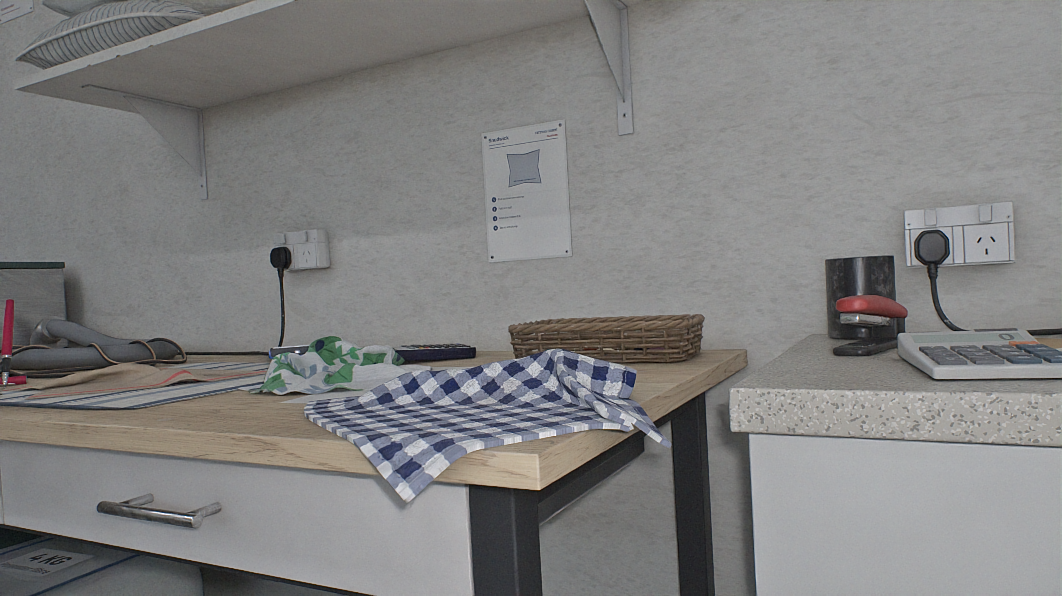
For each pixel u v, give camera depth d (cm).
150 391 90.5
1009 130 88.4
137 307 168.3
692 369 84.9
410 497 47.1
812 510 55.4
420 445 50.6
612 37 107.1
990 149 89.4
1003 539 49.7
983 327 90.6
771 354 102.7
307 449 56.2
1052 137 86.5
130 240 168.3
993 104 89.1
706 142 105.5
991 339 63.8
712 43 104.5
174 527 72.2
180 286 160.9
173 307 162.3
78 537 80.0
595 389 63.3
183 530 71.6
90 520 78.8
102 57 121.8
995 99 88.9
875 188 95.5
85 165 175.0
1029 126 87.5
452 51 125.0
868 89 95.4
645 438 112.0
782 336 101.9
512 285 121.7
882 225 95.4
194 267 158.5
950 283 92.1
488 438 50.4
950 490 51.0
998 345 59.9
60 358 131.6
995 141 89.1
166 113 148.6
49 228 183.1
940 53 91.4
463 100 124.4
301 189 142.8
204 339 158.0
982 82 89.5
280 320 147.1
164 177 161.7
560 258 117.3
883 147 94.9
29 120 185.0
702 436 100.0
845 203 97.3
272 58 125.0
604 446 56.5
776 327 102.2
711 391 106.9
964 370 53.8
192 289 159.1
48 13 179.0
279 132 144.8
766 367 67.8
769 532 57.0
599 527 116.3
